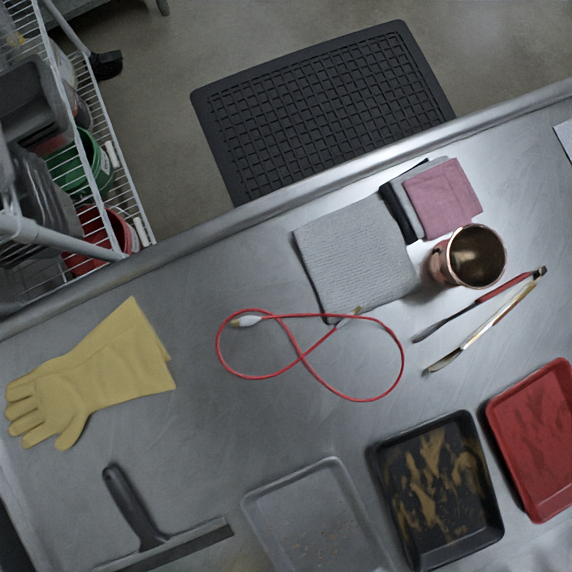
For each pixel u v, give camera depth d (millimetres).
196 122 1572
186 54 1588
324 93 1576
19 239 534
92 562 631
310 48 1586
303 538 634
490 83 1585
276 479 641
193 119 1572
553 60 1594
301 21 1597
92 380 636
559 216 665
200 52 1589
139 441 644
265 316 647
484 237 563
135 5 1602
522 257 661
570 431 642
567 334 654
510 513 637
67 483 639
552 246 662
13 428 632
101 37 1594
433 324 638
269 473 641
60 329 653
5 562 594
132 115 1574
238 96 1575
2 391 647
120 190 1557
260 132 1559
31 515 635
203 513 637
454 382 650
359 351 652
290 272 659
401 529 613
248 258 660
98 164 1176
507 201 666
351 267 646
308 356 652
